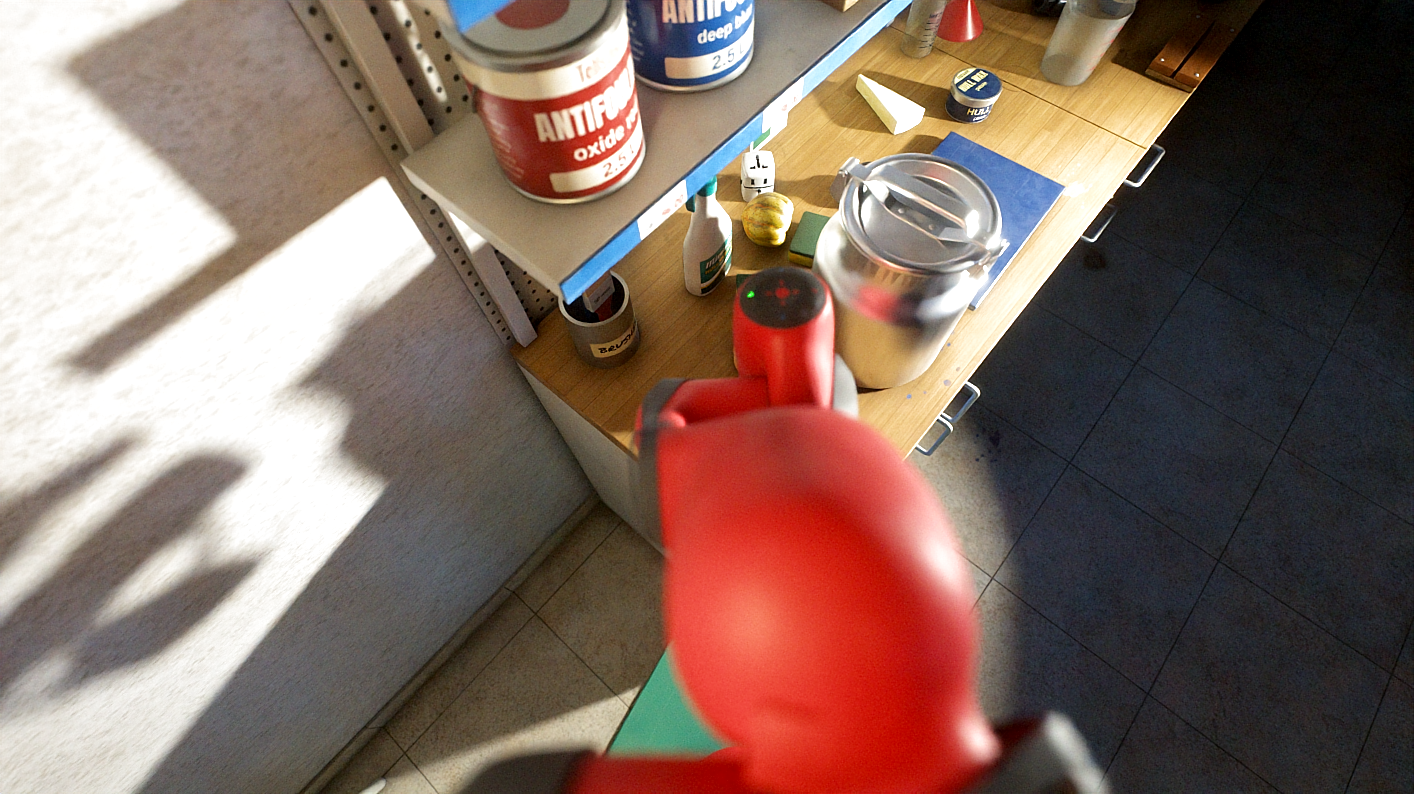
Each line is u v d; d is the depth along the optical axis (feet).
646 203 2.078
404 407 3.145
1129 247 7.279
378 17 1.941
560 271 1.968
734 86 2.308
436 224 2.591
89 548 2.285
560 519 5.683
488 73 1.664
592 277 2.045
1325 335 6.726
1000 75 4.290
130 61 1.574
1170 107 4.123
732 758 0.601
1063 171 3.909
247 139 1.881
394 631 4.508
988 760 0.543
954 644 0.556
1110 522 5.926
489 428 3.864
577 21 1.693
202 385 2.243
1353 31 8.769
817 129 4.112
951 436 6.332
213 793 3.942
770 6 2.500
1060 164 3.934
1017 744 0.646
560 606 5.717
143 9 1.535
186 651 2.993
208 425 2.358
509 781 0.539
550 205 2.084
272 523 2.923
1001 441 6.296
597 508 6.098
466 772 5.171
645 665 5.487
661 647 5.547
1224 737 5.151
